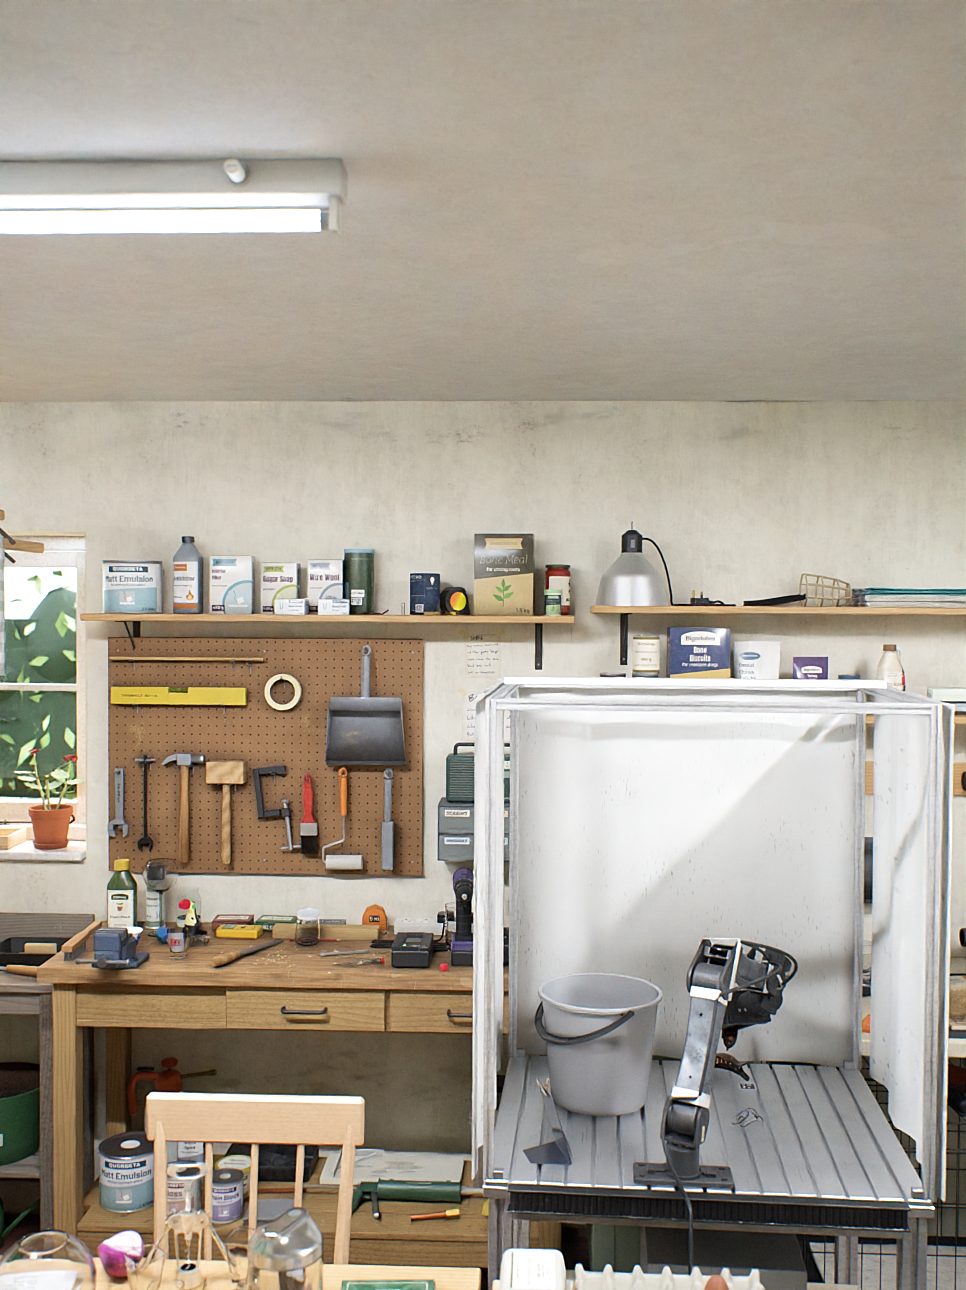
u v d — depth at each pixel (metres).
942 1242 3.670
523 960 3.157
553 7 1.278
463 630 3.754
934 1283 3.436
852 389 3.502
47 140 1.652
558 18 1.302
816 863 3.086
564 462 3.728
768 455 3.703
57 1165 3.345
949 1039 3.146
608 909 3.130
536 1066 3.062
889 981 2.916
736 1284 2.079
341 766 3.755
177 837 3.782
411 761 3.746
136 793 3.783
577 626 3.739
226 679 3.763
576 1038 2.741
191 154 1.701
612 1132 2.680
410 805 3.749
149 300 2.520
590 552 3.732
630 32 1.333
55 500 3.796
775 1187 2.430
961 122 1.575
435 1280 2.086
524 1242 3.097
